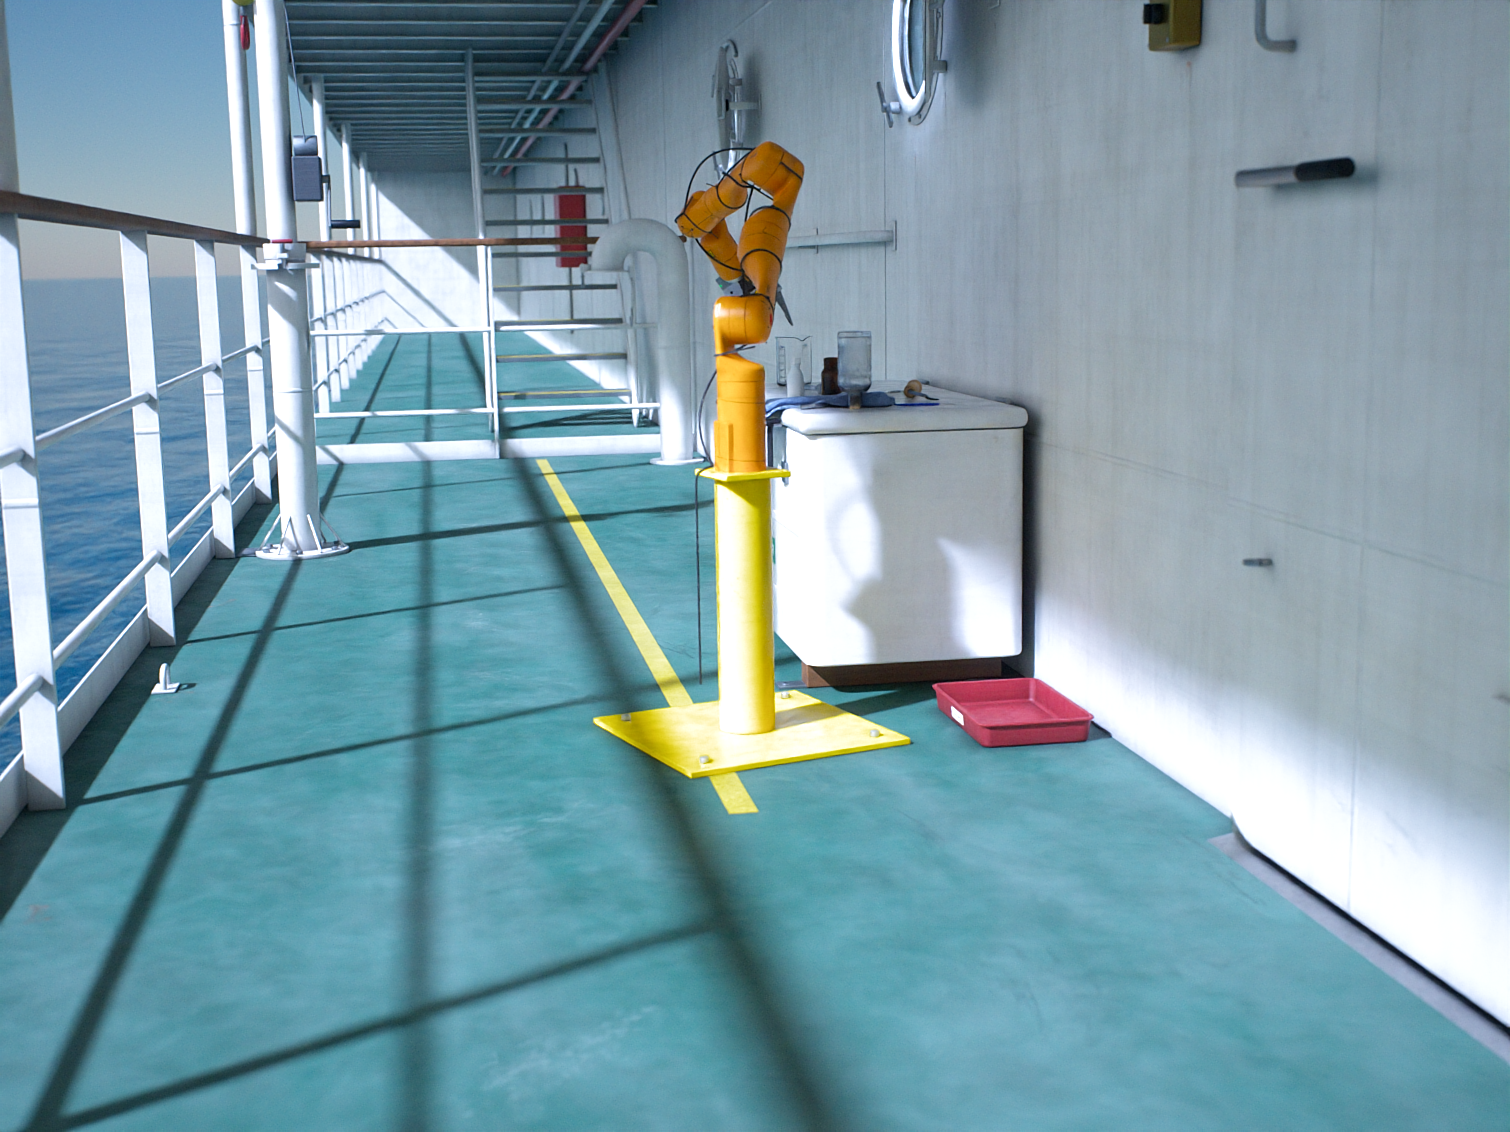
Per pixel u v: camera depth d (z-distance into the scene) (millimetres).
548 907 2622
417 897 2673
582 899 2652
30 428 3037
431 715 3760
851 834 2931
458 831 2983
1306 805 2608
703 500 7095
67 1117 1995
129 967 2423
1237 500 2788
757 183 3661
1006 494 3832
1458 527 2185
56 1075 2100
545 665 4212
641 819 3030
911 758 3371
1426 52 2206
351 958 2441
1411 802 2321
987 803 3084
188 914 2619
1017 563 3867
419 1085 2058
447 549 5975
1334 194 2446
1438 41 2179
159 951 2478
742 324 3391
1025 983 2316
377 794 3201
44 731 3119
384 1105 2010
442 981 2357
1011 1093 2012
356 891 2704
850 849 2856
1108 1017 2208
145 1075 2096
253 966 2419
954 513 3819
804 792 3167
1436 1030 2155
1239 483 2778
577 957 2430
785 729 3548
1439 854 2261
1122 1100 1991
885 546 3804
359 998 2306
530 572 5496
